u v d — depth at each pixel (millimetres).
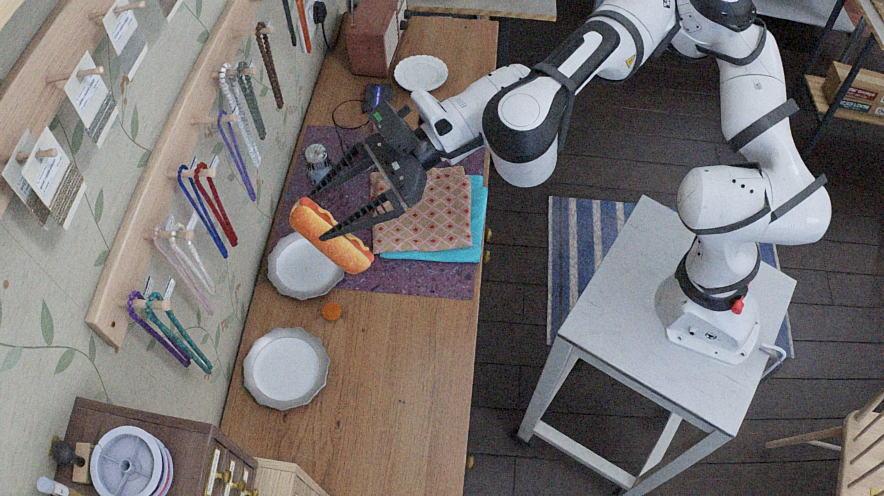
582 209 2267
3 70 458
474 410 1876
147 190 731
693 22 886
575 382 1920
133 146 714
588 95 2593
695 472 1748
